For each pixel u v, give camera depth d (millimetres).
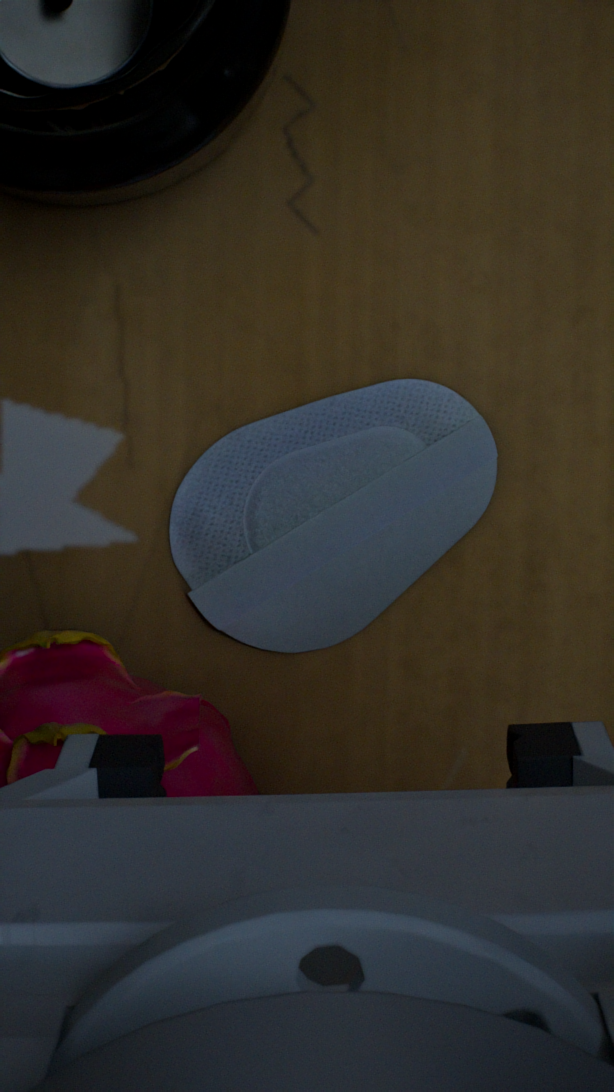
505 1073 138
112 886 211
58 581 446
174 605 448
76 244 437
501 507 448
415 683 452
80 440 442
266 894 178
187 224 437
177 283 439
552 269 442
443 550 447
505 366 444
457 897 206
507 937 177
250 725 452
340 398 443
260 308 440
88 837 224
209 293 439
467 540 449
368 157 437
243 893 208
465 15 433
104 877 213
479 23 434
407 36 434
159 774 282
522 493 448
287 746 453
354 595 447
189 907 205
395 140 436
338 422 443
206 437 443
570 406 446
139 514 445
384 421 444
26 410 441
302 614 447
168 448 443
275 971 174
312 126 435
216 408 443
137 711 410
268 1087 133
